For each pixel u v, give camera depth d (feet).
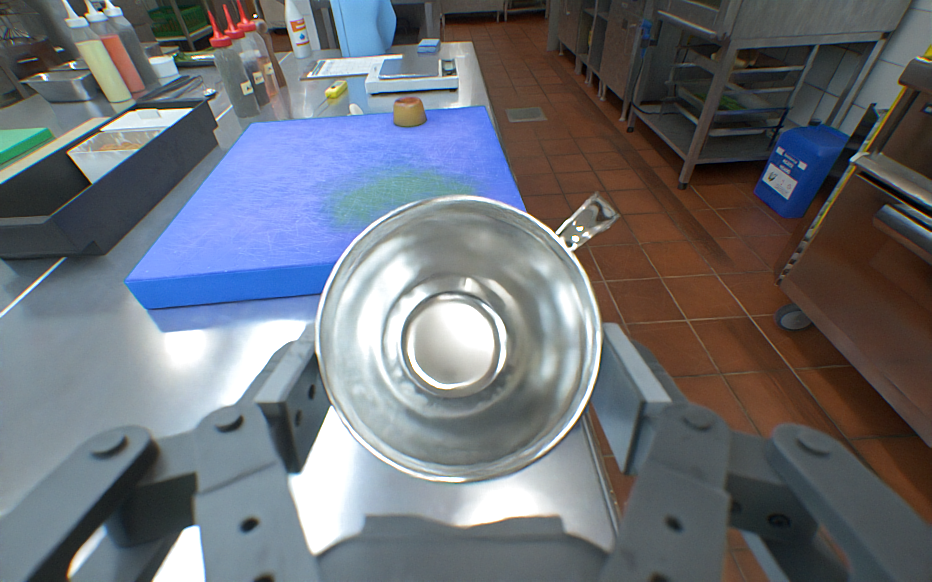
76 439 1.287
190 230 1.862
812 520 0.243
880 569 0.183
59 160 2.332
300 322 1.630
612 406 0.338
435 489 1.131
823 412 4.204
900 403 3.557
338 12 4.569
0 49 6.776
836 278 4.027
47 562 0.184
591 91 12.062
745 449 0.263
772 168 6.943
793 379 4.508
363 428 0.345
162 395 1.398
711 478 0.223
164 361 1.509
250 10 19.279
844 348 4.046
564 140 9.526
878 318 3.646
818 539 0.258
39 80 3.794
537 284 0.471
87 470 0.226
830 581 0.235
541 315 0.494
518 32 18.618
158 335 1.608
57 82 3.823
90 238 1.951
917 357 3.353
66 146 2.378
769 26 5.904
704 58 7.289
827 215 4.156
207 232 1.844
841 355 4.725
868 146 3.879
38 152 3.035
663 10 7.406
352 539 0.197
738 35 5.960
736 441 0.269
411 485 1.141
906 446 3.914
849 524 0.199
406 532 0.201
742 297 5.487
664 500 0.192
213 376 1.449
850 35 6.052
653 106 9.322
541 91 12.245
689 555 0.168
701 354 4.815
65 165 2.366
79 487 0.216
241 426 0.257
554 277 0.418
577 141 9.455
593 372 0.355
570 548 0.191
